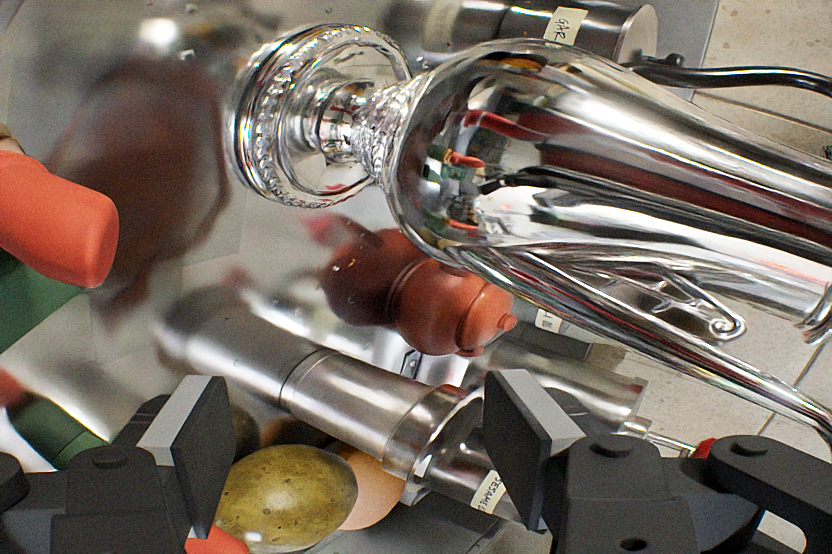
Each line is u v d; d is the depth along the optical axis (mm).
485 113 169
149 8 154
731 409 541
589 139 165
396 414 306
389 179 195
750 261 162
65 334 188
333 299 336
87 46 144
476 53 181
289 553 462
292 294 300
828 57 396
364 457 391
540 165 167
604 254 180
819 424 140
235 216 239
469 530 583
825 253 149
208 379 108
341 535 547
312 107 224
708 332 165
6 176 88
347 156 245
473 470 523
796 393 146
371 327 392
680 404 567
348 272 336
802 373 497
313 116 227
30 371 179
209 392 101
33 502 61
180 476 78
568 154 166
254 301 276
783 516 59
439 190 180
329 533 296
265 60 209
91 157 167
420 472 531
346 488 313
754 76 230
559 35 324
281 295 293
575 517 52
